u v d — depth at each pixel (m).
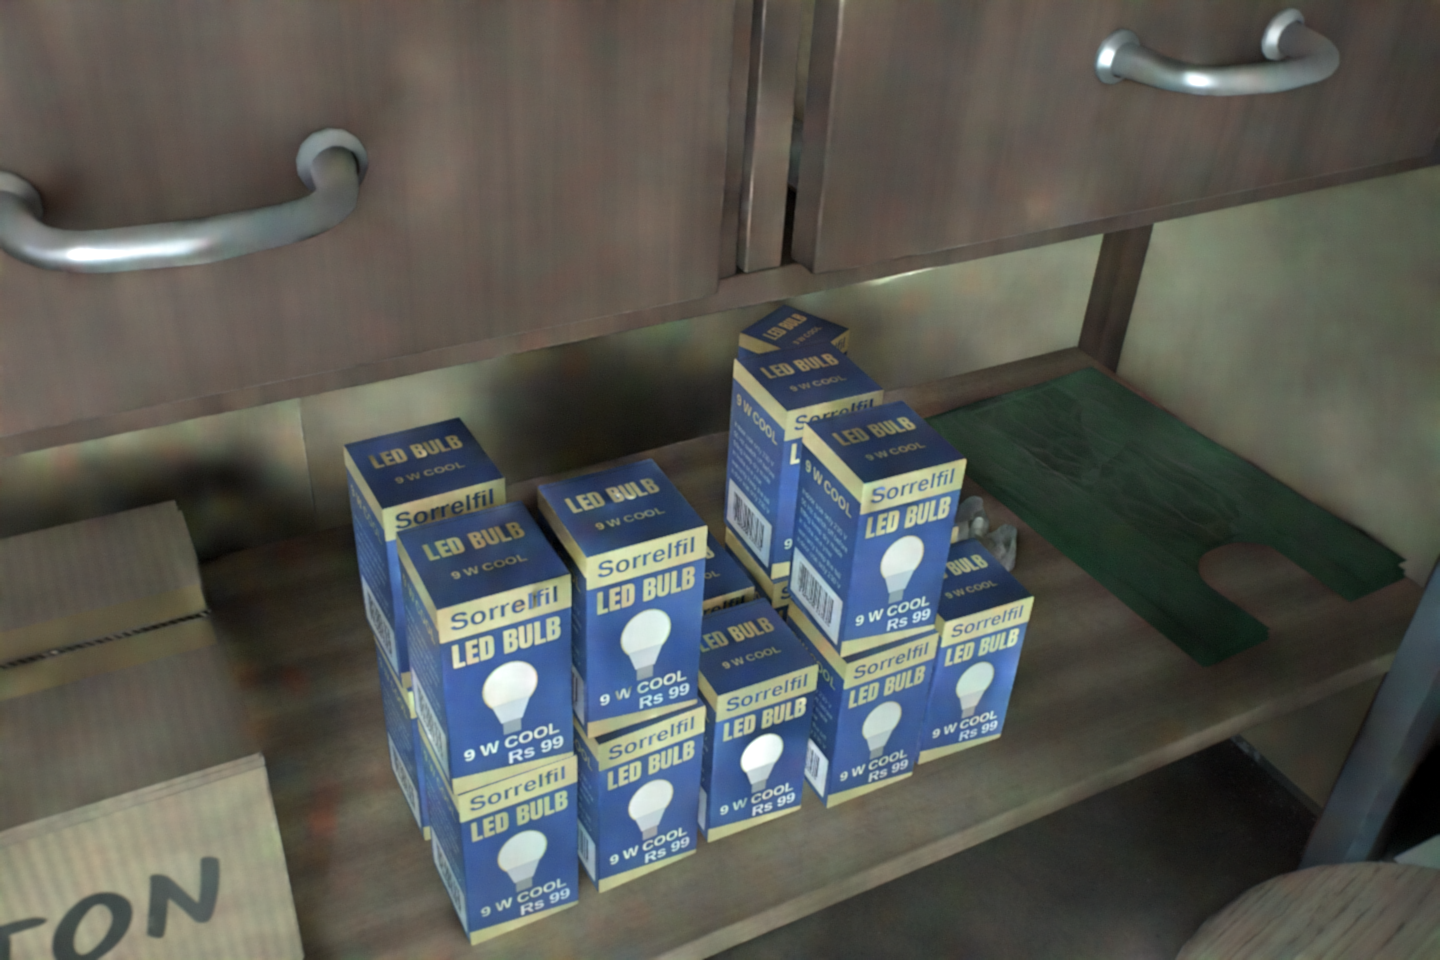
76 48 0.352
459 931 0.739
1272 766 1.296
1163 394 1.271
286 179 0.396
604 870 0.754
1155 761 0.883
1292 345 1.124
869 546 0.716
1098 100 0.531
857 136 0.485
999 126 0.514
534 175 0.433
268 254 0.406
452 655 0.611
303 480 0.993
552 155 0.433
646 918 0.752
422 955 0.725
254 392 0.451
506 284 0.450
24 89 0.351
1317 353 1.104
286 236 0.360
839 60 0.464
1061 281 1.262
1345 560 1.034
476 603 0.601
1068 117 0.528
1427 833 1.152
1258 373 1.163
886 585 0.741
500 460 1.068
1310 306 1.099
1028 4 0.489
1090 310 1.294
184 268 0.396
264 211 0.357
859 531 0.706
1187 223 1.195
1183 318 1.226
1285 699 0.925
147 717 0.642
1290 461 1.155
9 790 0.602
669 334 1.079
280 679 0.892
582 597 0.648
